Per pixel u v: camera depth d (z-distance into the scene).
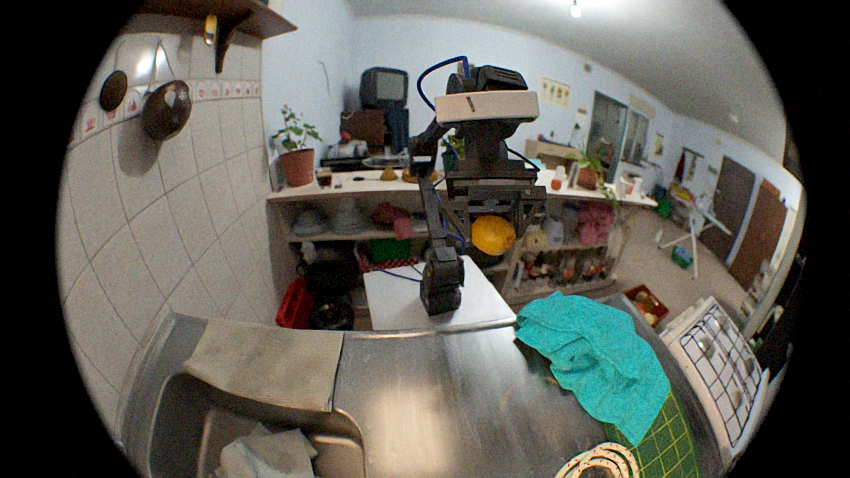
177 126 0.242
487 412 0.268
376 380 0.309
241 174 0.677
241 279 0.680
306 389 0.271
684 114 2.445
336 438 0.312
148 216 0.250
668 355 0.283
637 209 1.330
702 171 2.475
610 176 3.726
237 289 0.647
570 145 3.078
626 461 0.142
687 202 1.797
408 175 1.037
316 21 1.019
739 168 1.367
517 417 0.257
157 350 0.211
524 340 0.363
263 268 0.855
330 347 0.343
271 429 0.289
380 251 1.303
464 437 0.236
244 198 0.712
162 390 0.151
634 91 2.685
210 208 0.511
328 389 0.277
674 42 0.697
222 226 0.579
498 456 0.208
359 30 2.039
